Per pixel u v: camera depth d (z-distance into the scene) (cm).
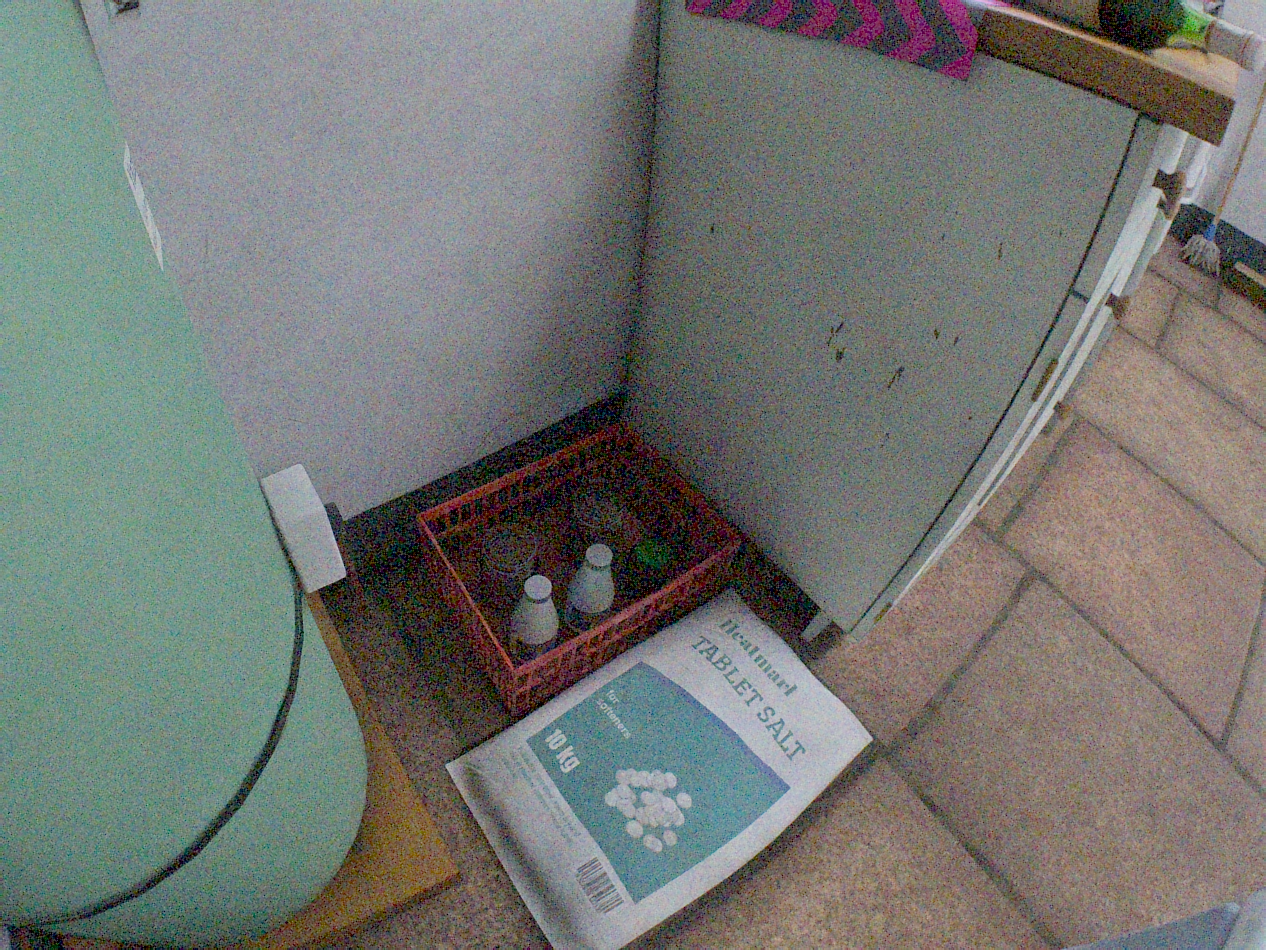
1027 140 37.6
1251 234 118.9
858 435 66.8
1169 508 79.0
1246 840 30.3
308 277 71.7
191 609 30.1
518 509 107.9
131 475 25.6
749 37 61.2
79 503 22.5
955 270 48.8
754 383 81.6
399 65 62.3
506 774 73.5
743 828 60.1
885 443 63.2
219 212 63.1
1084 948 6.6
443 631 98.7
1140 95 26.8
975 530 91.7
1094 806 49.1
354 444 89.3
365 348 80.8
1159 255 145.2
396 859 62.5
